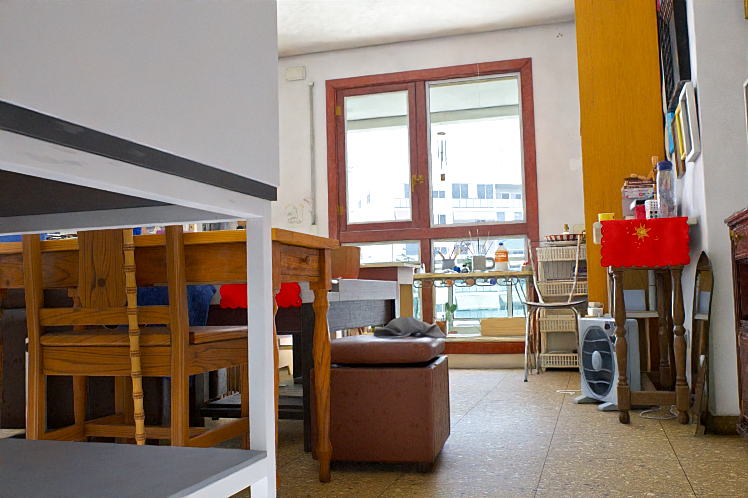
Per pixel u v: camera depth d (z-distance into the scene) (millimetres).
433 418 2236
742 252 2336
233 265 1847
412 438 2207
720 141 2713
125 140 1054
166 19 1157
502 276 4890
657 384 3871
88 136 977
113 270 1866
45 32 897
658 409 3229
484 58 5459
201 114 1248
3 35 832
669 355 3862
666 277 3888
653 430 2772
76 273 1978
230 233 1816
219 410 2688
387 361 2249
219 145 1303
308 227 5779
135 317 1810
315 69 5838
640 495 1898
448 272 5145
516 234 5321
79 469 1327
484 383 4396
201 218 1537
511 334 4945
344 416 2255
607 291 3969
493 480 2101
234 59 1371
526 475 2148
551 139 5289
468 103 7517
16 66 850
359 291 3049
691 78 2894
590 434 2734
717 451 2377
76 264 1980
